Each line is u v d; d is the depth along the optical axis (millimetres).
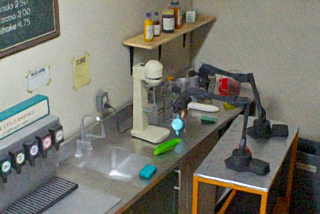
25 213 2743
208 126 3797
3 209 2765
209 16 4325
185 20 4205
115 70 3700
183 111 3873
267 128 3720
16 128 2735
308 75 4112
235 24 4292
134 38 3753
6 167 2561
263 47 4234
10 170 2590
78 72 3350
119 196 2982
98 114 3640
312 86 4127
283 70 4213
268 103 4393
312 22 3938
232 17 4283
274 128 3728
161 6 4032
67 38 3189
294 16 3998
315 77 4086
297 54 4099
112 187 3067
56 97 3223
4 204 2765
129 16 3699
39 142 2767
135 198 3000
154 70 3382
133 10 3724
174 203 3506
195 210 3385
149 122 3824
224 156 3476
